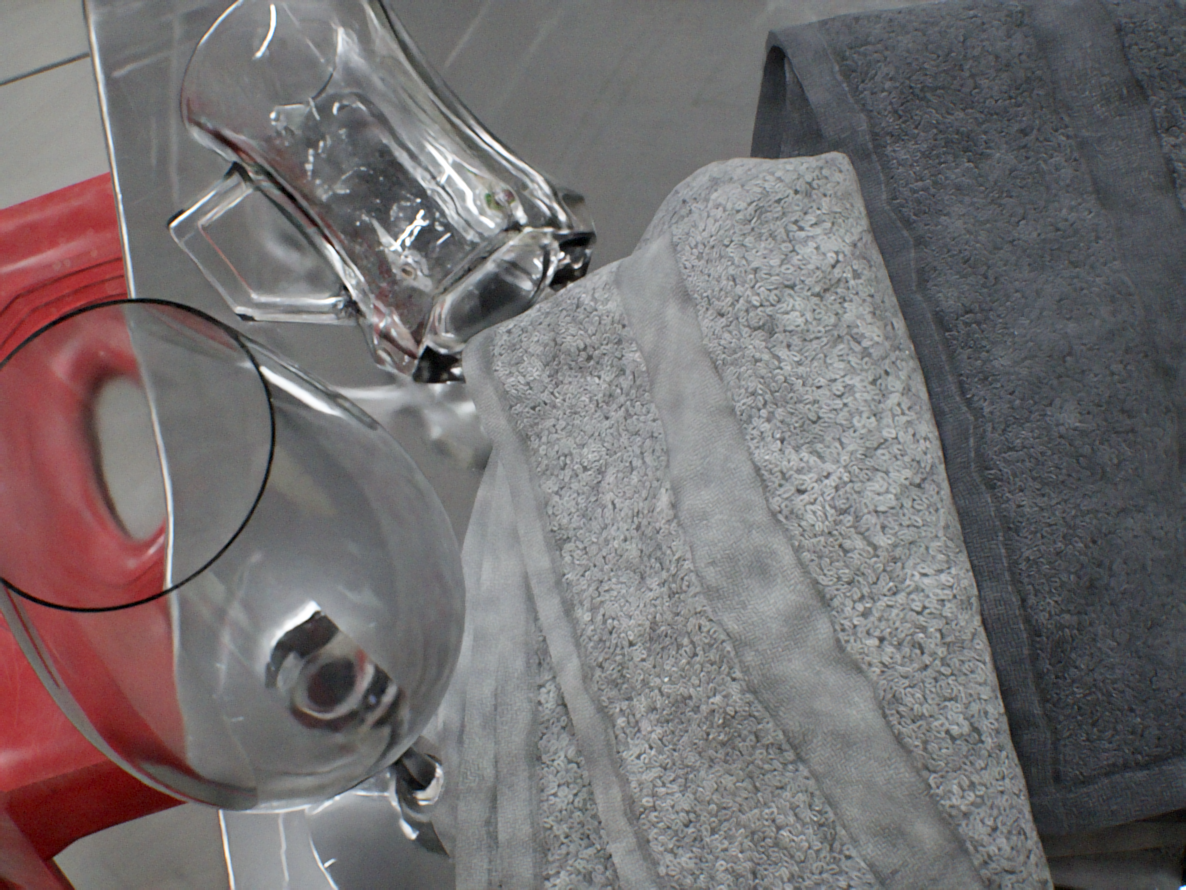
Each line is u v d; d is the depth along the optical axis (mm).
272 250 685
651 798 559
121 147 710
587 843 572
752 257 543
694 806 552
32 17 1687
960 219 574
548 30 696
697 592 543
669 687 554
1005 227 570
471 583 614
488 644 601
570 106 684
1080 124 575
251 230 689
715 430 547
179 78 715
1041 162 575
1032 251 565
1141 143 571
